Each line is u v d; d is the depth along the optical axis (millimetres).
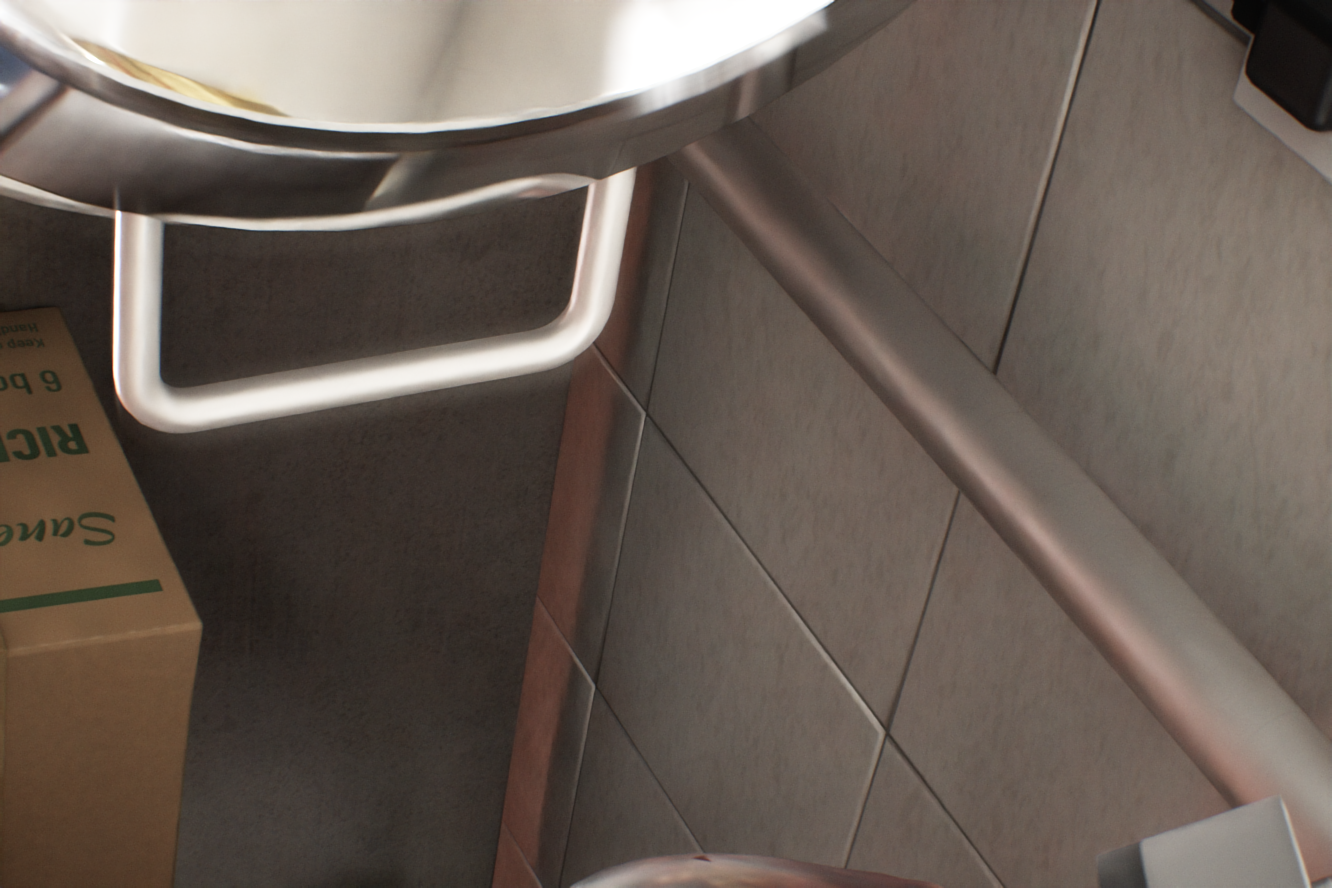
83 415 949
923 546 992
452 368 558
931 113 930
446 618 1262
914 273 962
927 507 984
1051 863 941
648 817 1299
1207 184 785
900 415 839
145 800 905
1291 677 787
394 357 553
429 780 1341
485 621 1278
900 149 955
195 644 866
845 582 1058
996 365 923
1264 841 71
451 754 1335
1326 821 668
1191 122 786
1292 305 756
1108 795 897
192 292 1045
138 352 509
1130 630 736
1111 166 831
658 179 1157
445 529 1219
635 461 1239
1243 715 700
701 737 1220
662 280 1172
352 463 1158
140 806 906
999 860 976
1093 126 837
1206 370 803
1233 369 789
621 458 1251
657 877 71
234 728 1236
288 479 1144
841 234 887
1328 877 599
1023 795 952
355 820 1332
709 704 1205
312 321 1090
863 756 1068
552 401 1198
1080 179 849
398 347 1126
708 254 1123
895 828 1052
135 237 490
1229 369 791
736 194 921
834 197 1009
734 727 1183
